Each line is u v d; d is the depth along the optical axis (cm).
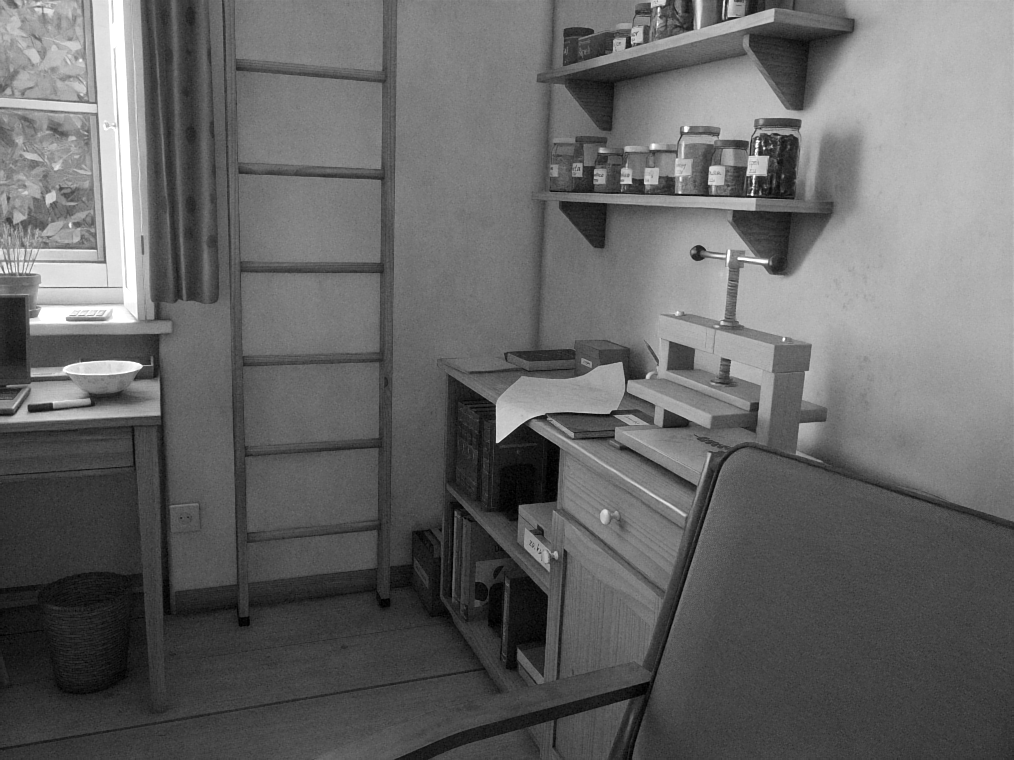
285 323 256.1
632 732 130.0
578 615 171.3
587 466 167.5
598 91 231.1
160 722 209.9
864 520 105.6
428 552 266.9
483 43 259.6
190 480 255.8
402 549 284.7
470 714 112.4
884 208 148.1
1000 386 129.0
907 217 143.7
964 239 133.7
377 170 244.9
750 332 147.7
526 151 271.4
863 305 153.4
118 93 243.4
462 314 275.1
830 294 160.9
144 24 217.5
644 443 156.9
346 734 207.8
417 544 277.6
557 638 179.4
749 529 116.9
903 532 101.7
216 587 264.9
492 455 228.6
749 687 111.8
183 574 260.9
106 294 268.0
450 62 257.3
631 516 152.4
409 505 282.3
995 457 130.2
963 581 95.1
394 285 265.3
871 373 152.3
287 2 238.2
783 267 138.5
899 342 146.3
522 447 231.3
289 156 246.8
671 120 207.7
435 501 285.3
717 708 114.7
